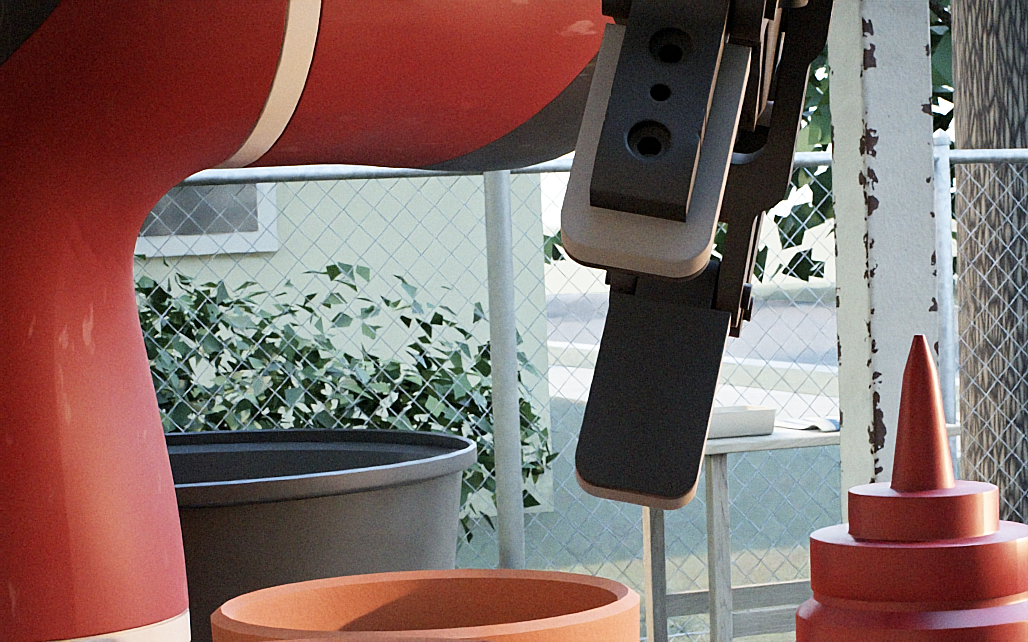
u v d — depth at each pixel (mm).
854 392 1892
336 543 1072
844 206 1881
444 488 1135
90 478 831
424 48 809
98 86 760
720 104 361
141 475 855
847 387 1902
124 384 848
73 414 822
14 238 782
